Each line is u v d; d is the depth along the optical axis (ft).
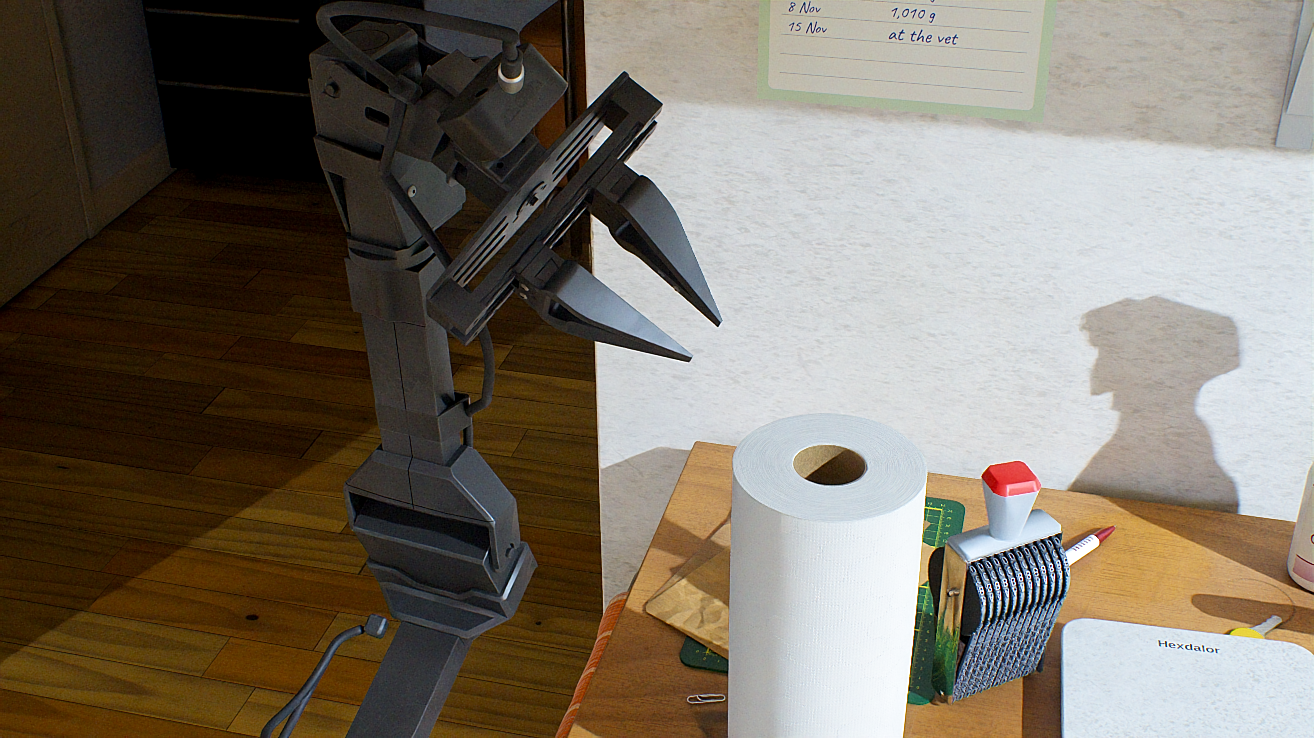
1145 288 4.026
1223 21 3.662
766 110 4.047
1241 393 4.100
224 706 7.544
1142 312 4.060
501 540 3.109
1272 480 4.199
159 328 10.620
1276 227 3.865
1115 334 4.108
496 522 3.072
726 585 3.945
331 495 8.985
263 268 11.338
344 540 8.630
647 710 3.595
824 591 2.994
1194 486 4.265
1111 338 4.116
